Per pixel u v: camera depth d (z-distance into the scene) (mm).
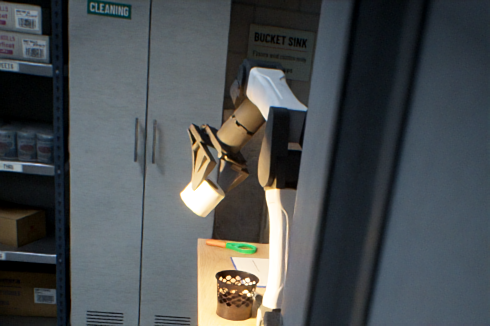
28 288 3011
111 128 2541
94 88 2474
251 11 2878
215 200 1296
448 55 182
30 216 2834
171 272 2815
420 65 214
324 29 593
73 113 2503
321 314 468
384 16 390
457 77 172
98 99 2492
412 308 192
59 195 2664
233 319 1420
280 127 1016
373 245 246
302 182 663
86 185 2621
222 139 1264
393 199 233
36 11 2439
